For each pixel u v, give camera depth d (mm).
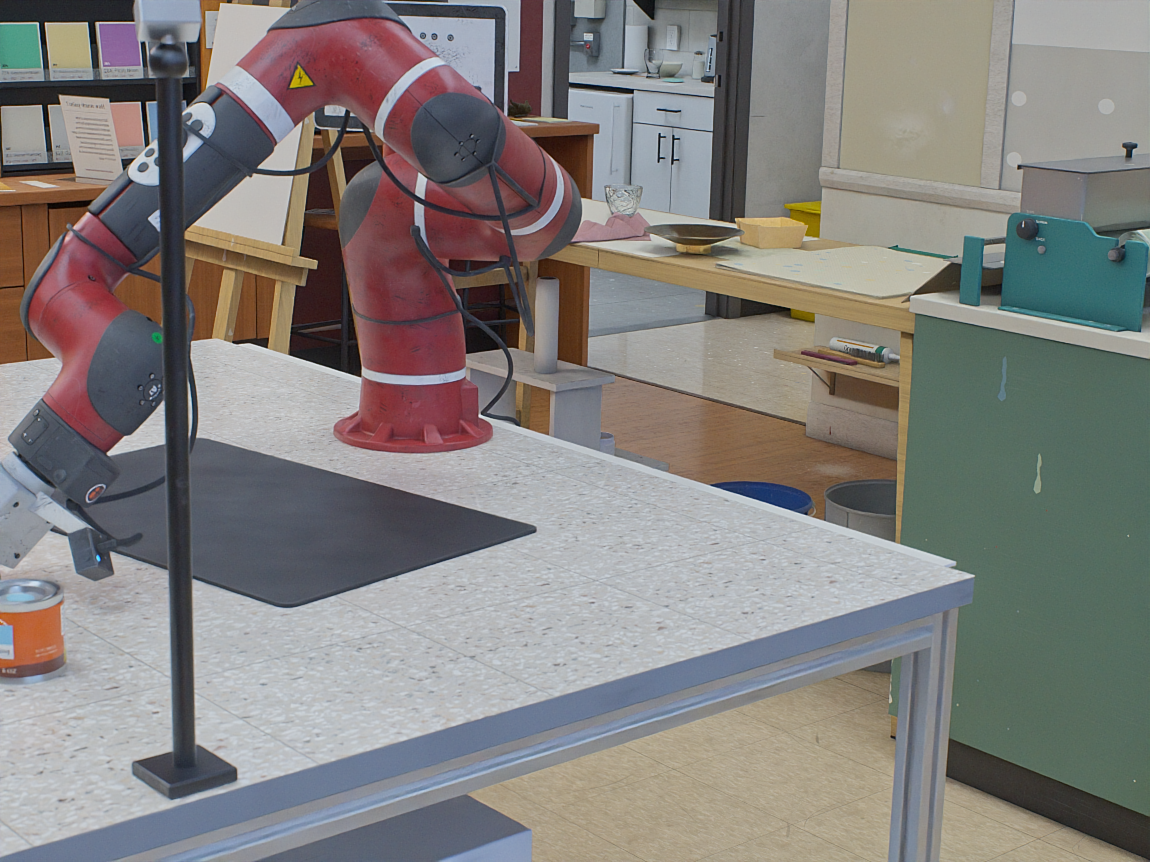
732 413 6633
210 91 2024
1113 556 3355
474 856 2269
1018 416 3466
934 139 5810
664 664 1799
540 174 2207
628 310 8472
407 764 1620
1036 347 3417
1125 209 3455
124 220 1992
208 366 3000
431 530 2177
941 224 5833
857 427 6176
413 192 2392
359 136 6332
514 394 5066
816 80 8402
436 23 2458
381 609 1928
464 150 2028
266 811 1536
